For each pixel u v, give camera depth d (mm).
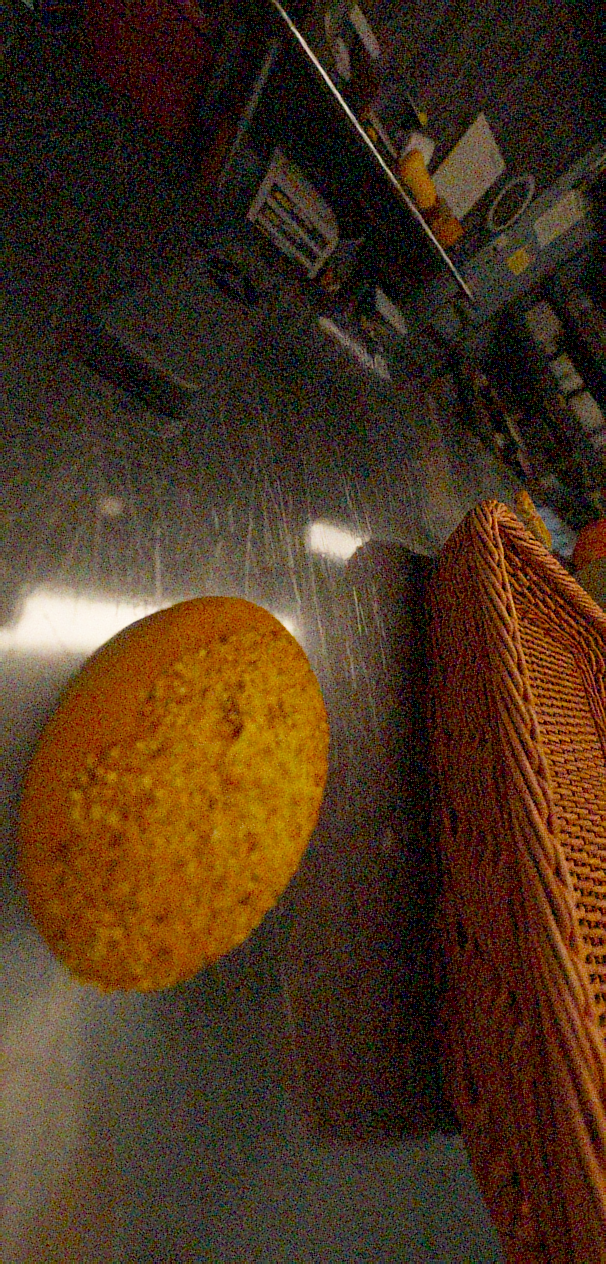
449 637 161
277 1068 76
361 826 114
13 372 93
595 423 1707
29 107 133
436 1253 84
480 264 2123
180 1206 61
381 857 115
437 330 2547
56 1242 52
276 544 135
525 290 2265
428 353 2736
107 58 1487
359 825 114
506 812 104
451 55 1395
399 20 1320
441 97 1498
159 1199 59
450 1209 89
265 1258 65
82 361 108
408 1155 87
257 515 134
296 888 93
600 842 211
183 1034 69
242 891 59
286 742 73
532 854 95
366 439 224
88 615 84
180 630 76
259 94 1172
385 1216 80
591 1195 64
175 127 1693
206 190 204
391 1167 84
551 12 1299
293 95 1503
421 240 2008
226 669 72
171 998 69
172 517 109
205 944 56
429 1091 97
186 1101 66
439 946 114
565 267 2131
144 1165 60
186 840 55
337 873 102
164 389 111
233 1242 63
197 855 56
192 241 174
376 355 299
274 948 84
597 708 299
